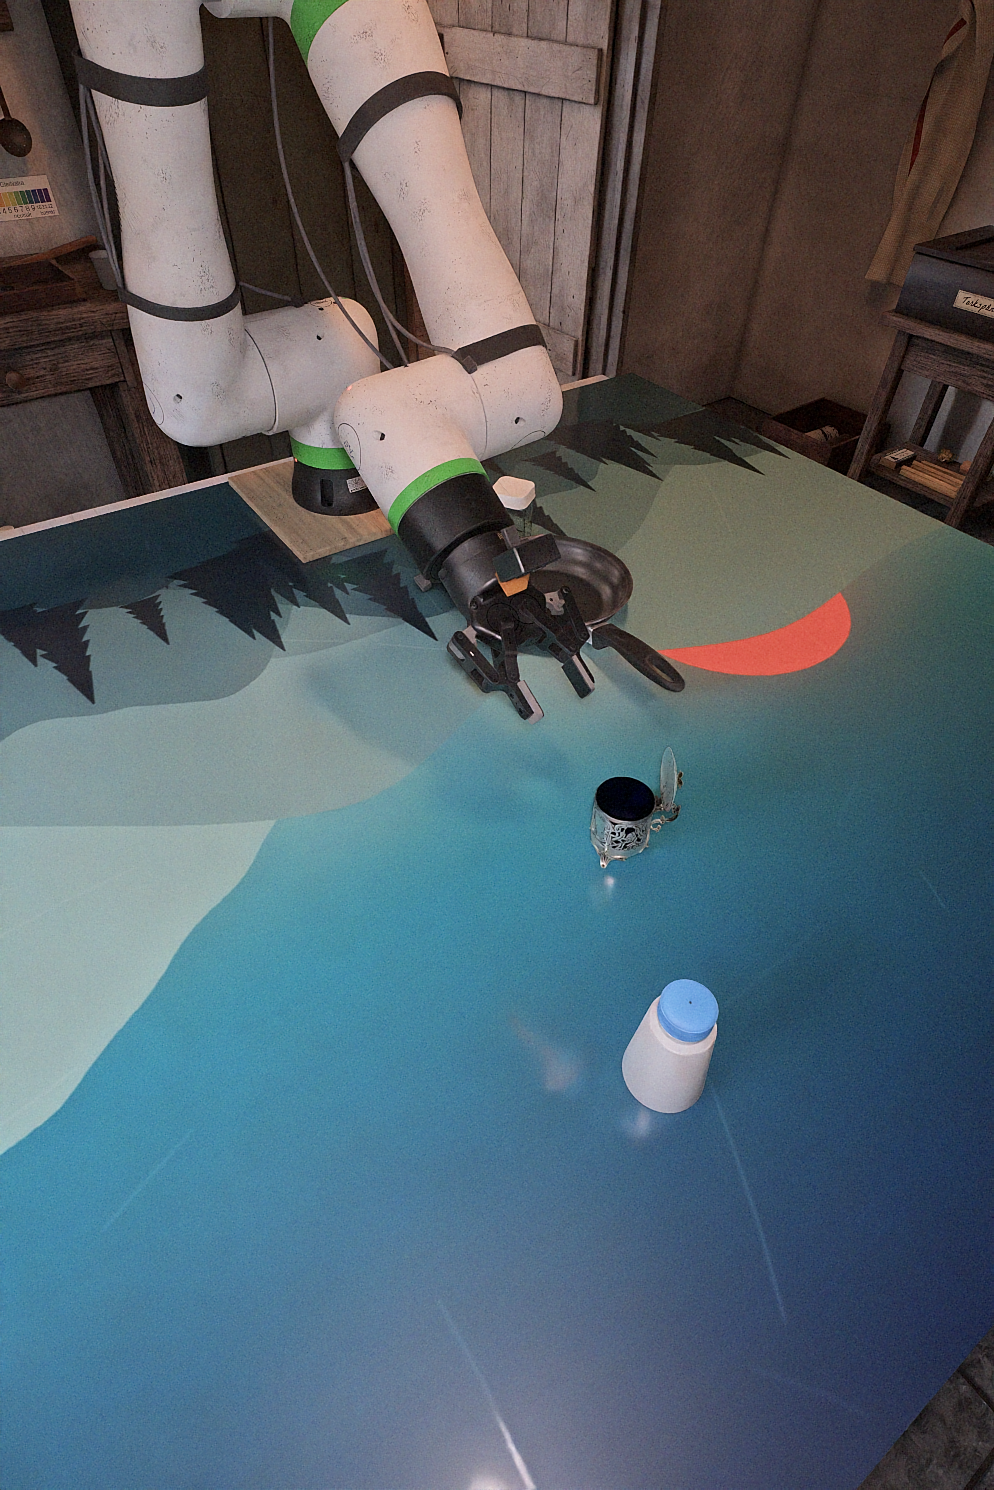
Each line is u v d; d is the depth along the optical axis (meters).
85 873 0.729
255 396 0.979
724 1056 0.618
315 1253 0.523
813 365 3.068
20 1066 0.606
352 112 0.736
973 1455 1.049
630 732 0.868
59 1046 0.616
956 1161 0.569
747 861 0.749
